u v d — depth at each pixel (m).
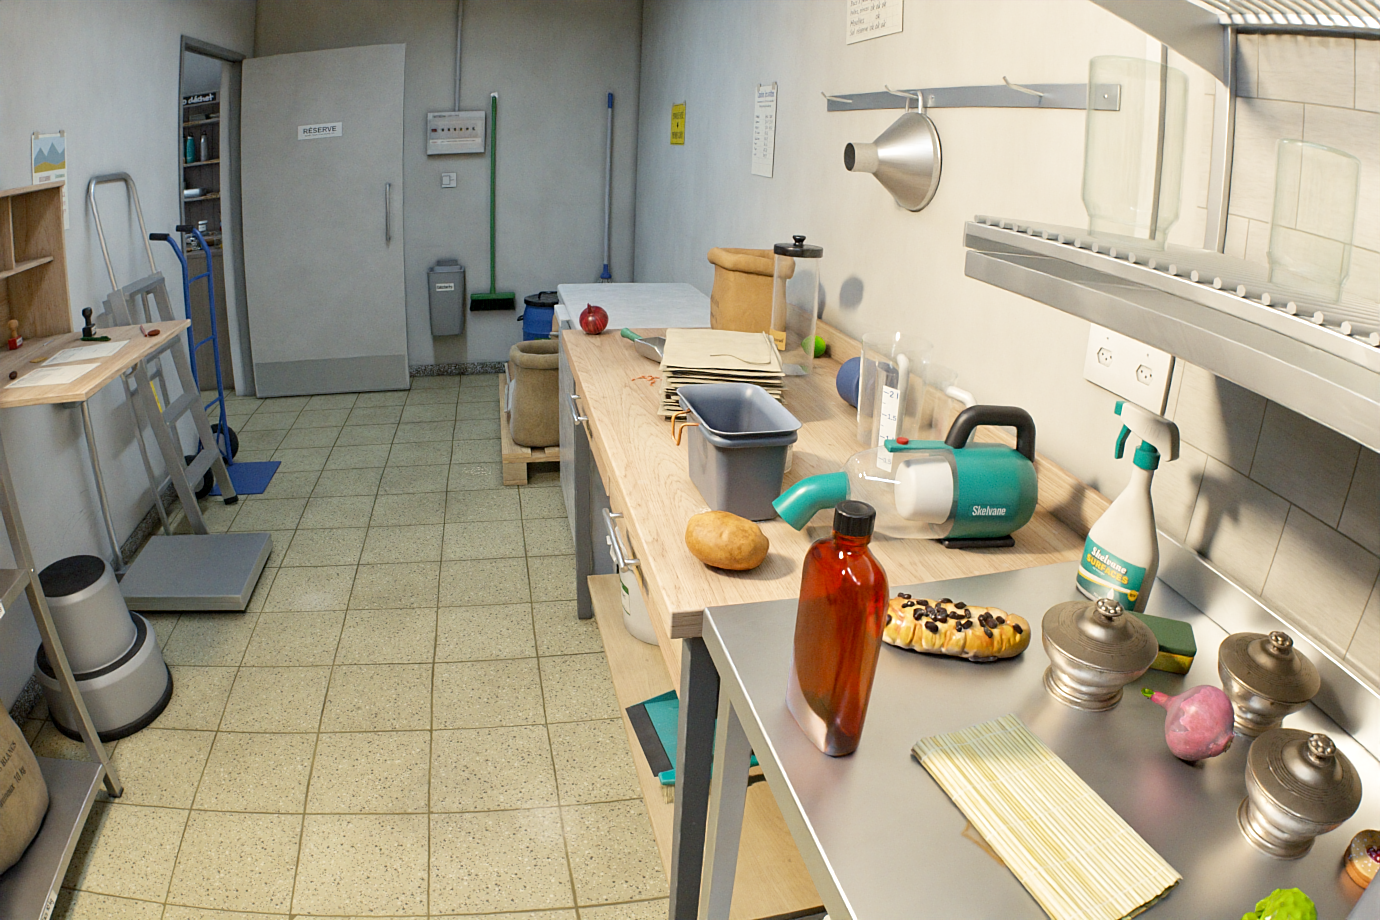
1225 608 0.799
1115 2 0.661
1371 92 0.520
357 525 2.923
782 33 2.186
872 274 1.786
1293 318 0.365
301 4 3.783
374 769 1.738
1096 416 1.079
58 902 1.121
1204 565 0.838
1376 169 0.541
